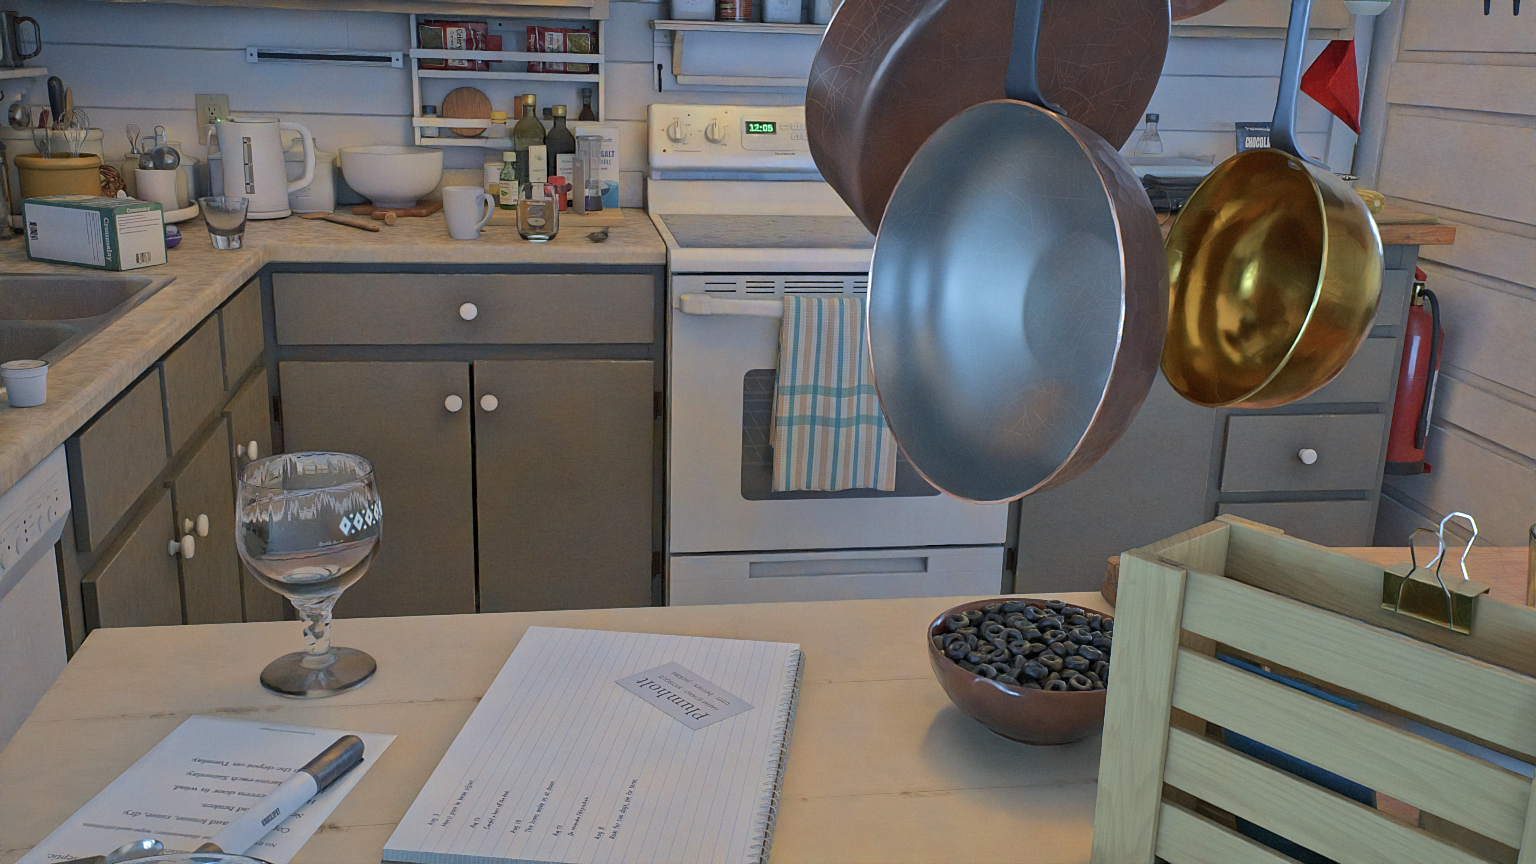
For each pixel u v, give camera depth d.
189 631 1.044
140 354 1.879
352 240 2.836
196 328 2.277
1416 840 0.614
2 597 1.470
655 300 2.947
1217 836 0.689
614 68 3.410
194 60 3.260
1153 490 3.171
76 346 1.858
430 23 3.240
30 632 1.562
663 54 3.407
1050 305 0.711
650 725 0.903
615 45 3.396
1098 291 0.681
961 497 0.677
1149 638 0.692
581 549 3.052
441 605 3.037
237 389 2.629
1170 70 3.631
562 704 0.928
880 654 1.038
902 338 0.752
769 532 3.024
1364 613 0.698
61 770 0.851
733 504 2.993
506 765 0.850
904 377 0.747
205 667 0.988
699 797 0.820
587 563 3.063
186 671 0.981
